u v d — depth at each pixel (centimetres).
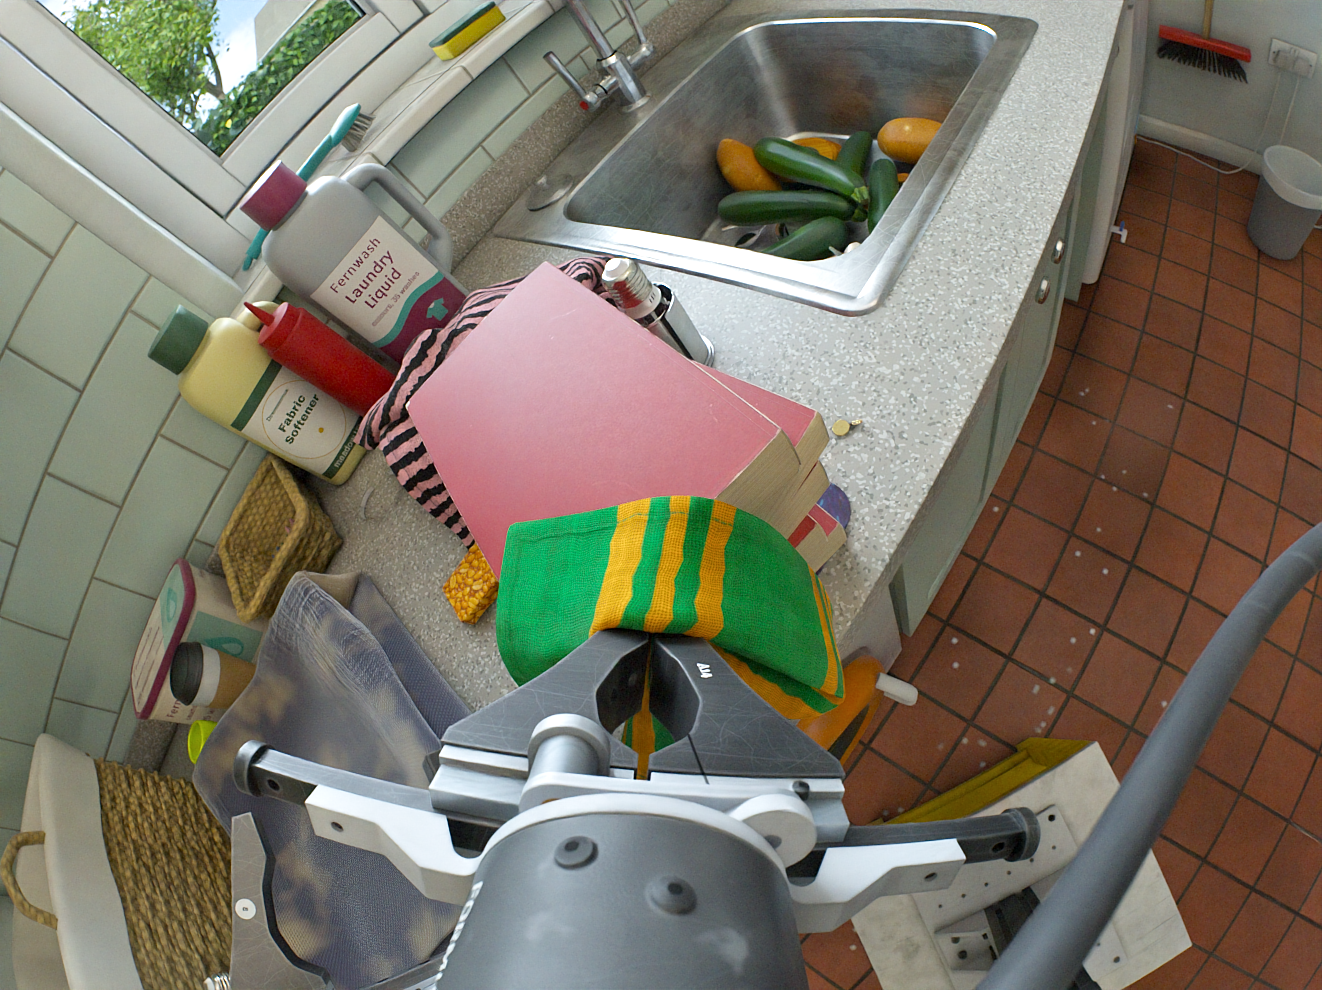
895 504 30.6
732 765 10.9
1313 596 66.2
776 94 72.3
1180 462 91.6
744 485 18.2
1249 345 89.1
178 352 38.0
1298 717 60.2
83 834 28.3
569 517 19.9
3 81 23.9
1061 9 40.5
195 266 43.2
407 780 34.9
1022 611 98.8
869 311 36.2
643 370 21.3
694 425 19.2
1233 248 96.9
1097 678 86.4
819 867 9.5
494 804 9.5
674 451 19.1
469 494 23.0
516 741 11.0
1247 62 72.7
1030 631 96.5
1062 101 35.7
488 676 38.1
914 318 34.6
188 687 39.8
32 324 31.6
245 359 42.8
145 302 40.1
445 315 54.2
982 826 9.7
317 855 35.5
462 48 53.0
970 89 40.6
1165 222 109.7
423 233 60.0
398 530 48.9
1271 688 65.9
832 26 57.0
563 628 17.9
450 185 59.3
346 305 46.7
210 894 35.6
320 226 40.9
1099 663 87.3
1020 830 9.4
